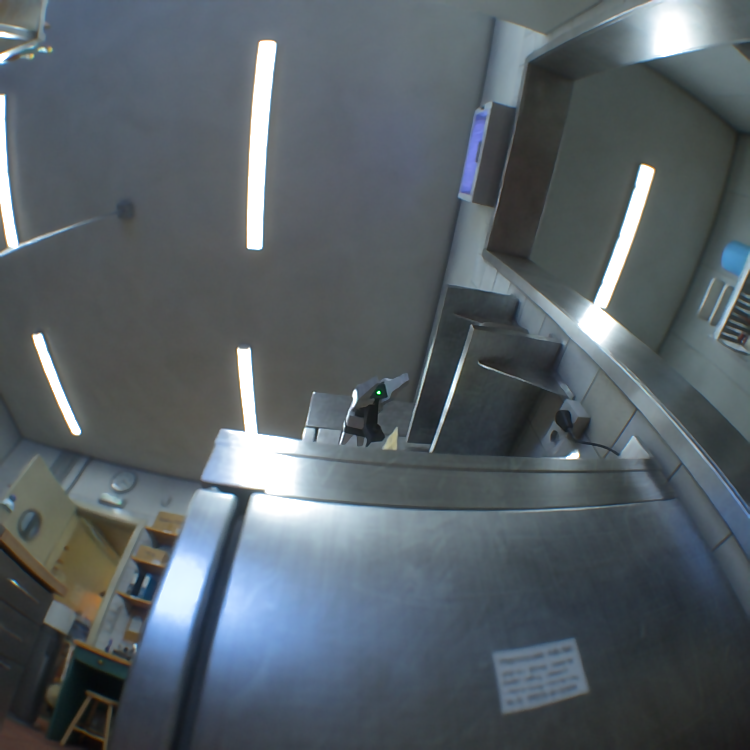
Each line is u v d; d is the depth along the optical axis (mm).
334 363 2543
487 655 226
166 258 2068
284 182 1846
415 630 244
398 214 1964
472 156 1455
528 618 255
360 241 2056
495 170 1291
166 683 169
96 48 1224
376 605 261
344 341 2443
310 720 172
